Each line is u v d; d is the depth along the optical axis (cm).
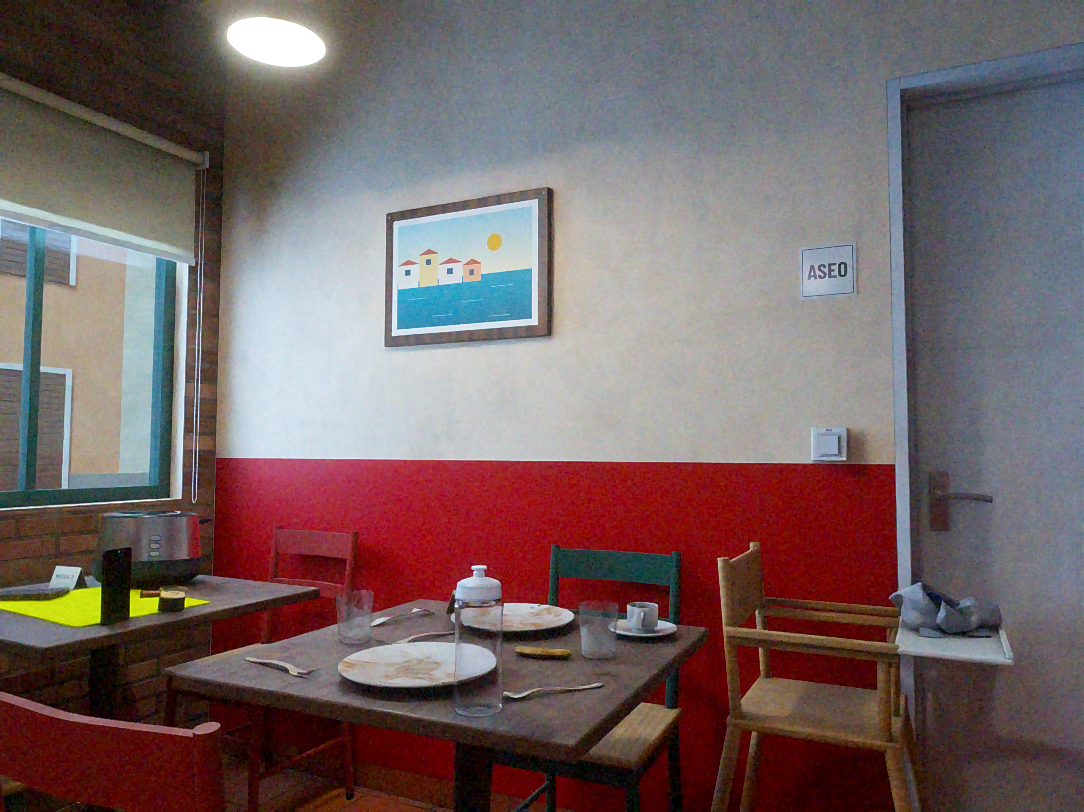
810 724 161.8
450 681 121.4
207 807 75.4
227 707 292.0
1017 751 188.9
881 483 195.4
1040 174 193.0
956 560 196.8
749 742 206.5
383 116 273.2
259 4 174.1
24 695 236.8
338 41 284.5
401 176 268.3
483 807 147.9
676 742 202.8
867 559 196.0
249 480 293.0
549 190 240.1
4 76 230.2
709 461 215.2
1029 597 189.4
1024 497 191.0
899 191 197.1
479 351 250.5
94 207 258.1
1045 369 190.4
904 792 149.2
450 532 251.9
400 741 256.3
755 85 214.9
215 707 294.8
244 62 306.0
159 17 279.0
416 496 258.6
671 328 222.1
